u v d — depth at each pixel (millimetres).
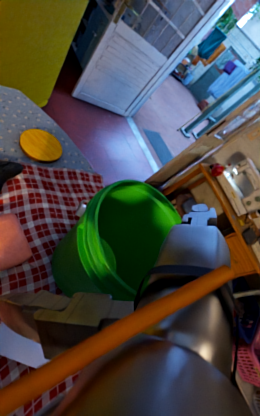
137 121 2816
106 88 2114
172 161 1755
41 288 309
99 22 2047
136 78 2109
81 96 2092
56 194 412
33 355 244
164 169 1827
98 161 1839
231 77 4548
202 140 1534
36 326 86
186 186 2119
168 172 1990
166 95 4613
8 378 230
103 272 195
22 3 734
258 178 1328
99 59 1783
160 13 1558
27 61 1041
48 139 452
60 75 2115
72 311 89
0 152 372
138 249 375
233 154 1737
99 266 196
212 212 153
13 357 230
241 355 1381
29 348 245
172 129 3644
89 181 492
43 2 829
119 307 91
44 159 419
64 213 404
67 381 268
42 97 1546
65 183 440
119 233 397
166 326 62
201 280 61
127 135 2428
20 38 867
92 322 82
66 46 1307
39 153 417
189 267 73
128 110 2517
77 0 1035
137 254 375
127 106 2463
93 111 2194
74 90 1996
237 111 1323
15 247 290
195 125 3776
